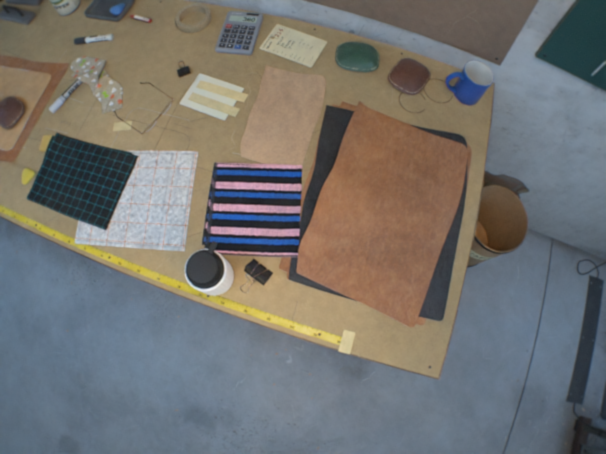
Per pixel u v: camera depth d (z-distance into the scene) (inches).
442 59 38.25
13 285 65.62
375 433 59.24
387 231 32.27
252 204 33.14
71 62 38.04
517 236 56.25
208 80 36.71
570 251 67.18
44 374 61.20
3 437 57.50
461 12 30.99
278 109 35.69
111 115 35.90
